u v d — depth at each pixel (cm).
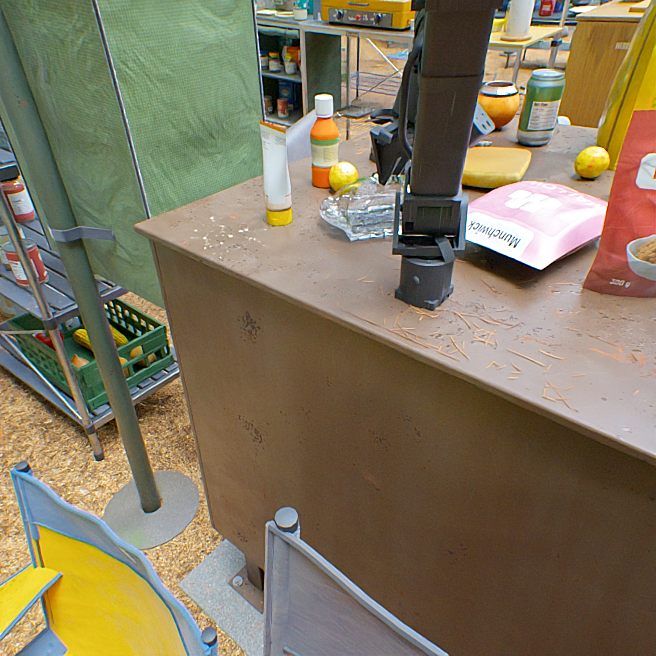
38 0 90.8
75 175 109.7
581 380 55.8
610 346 60.1
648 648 60.6
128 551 84.0
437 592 81.4
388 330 63.1
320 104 90.9
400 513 78.4
